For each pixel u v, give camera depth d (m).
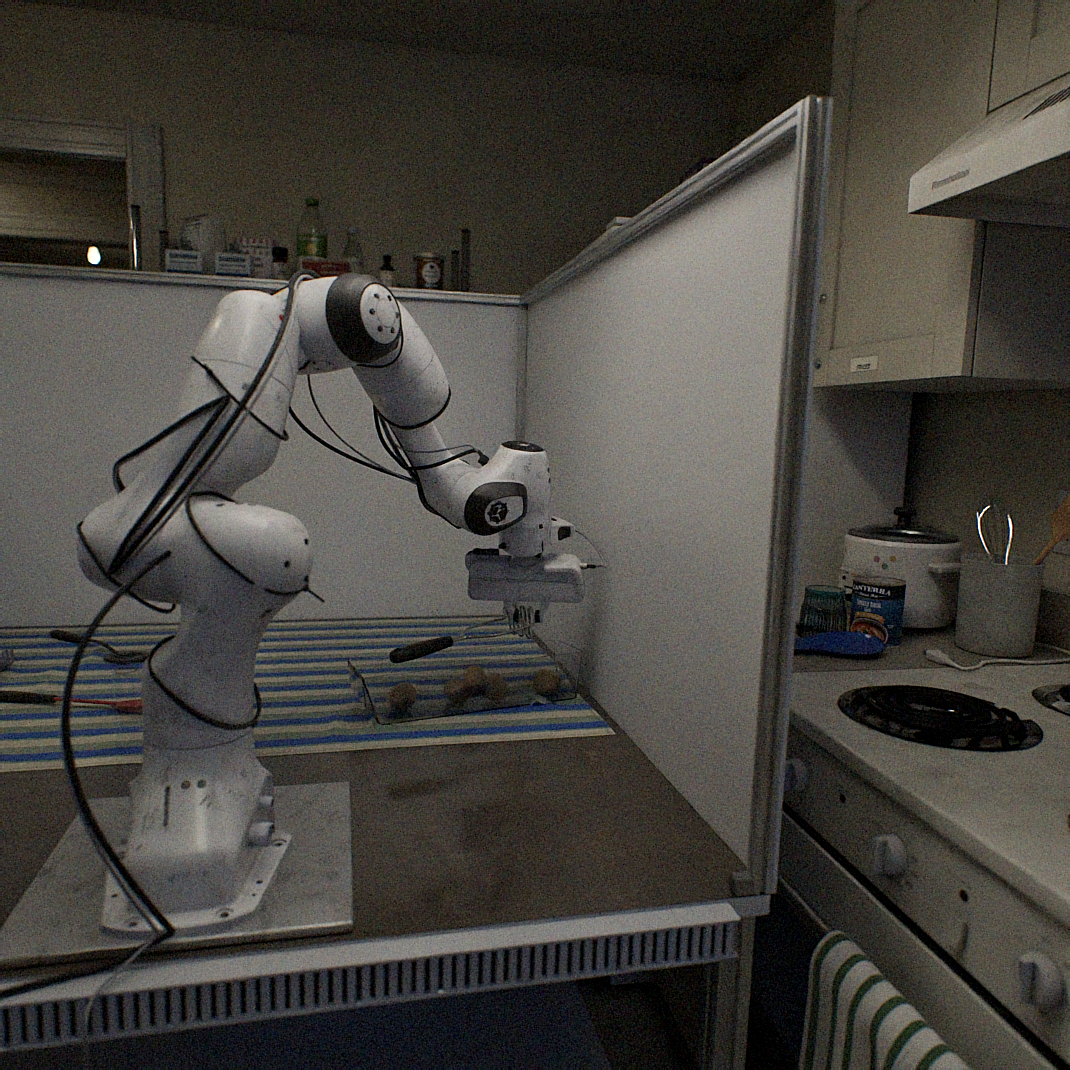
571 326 1.628
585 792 1.105
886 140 1.458
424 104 2.616
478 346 2.013
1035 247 1.254
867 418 1.787
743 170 0.927
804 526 1.794
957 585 1.543
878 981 0.815
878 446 1.802
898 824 0.891
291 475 1.956
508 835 0.983
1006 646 1.382
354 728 1.308
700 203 1.042
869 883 0.961
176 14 2.422
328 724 1.318
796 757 1.105
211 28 2.473
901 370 1.403
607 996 1.872
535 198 2.720
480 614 2.107
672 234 1.131
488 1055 1.382
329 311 0.933
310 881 0.854
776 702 0.848
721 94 2.789
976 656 1.393
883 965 0.897
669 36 2.471
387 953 0.764
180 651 0.814
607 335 1.408
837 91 1.598
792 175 0.830
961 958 0.795
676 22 2.385
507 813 1.039
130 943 0.745
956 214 1.212
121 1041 1.389
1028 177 1.087
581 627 1.565
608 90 2.717
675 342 1.121
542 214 2.732
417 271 2.394
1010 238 1.244
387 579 2.041
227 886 0.790
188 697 0.825
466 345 2.006
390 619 2.032
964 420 1.718
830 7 2.226
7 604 1.857
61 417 1.829
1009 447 1.597
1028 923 0.715
